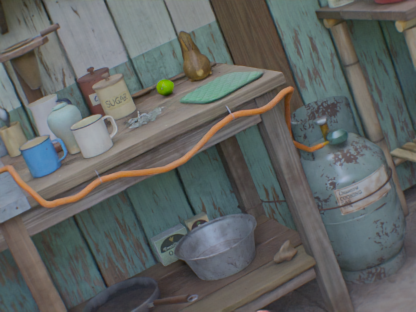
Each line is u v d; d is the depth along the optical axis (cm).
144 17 261.4
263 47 277.0
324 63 285.7
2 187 216.7
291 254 237.8
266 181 285.0
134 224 271.0
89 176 204.8
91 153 209.9
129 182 212.0
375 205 253.8
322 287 239.7
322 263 235.3
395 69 296.8
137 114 236.0
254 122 221.4
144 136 210.4
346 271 267.6
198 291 242.8
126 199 268.8
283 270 235.0
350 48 278.8
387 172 258.2
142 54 263.1
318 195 254.4
